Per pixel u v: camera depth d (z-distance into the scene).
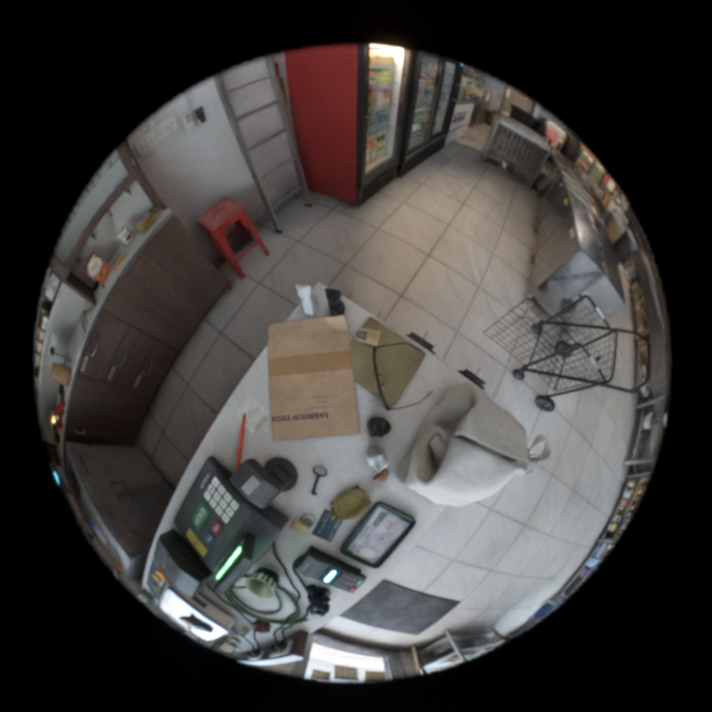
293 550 0.505
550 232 1.417
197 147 0.775
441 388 0.604
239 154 1.087
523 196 2.033
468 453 0.357
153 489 1.086
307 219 1.820
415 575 1.203
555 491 1.298
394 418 0.589
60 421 0.501
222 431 0.578
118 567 0.342
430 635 0.977
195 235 1.303
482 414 0.365
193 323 1.472
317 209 1.849
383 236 1.771
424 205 1.873
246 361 1.546
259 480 0.398
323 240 1.761
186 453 1.396
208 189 1.119
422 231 1.792
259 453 0.567
